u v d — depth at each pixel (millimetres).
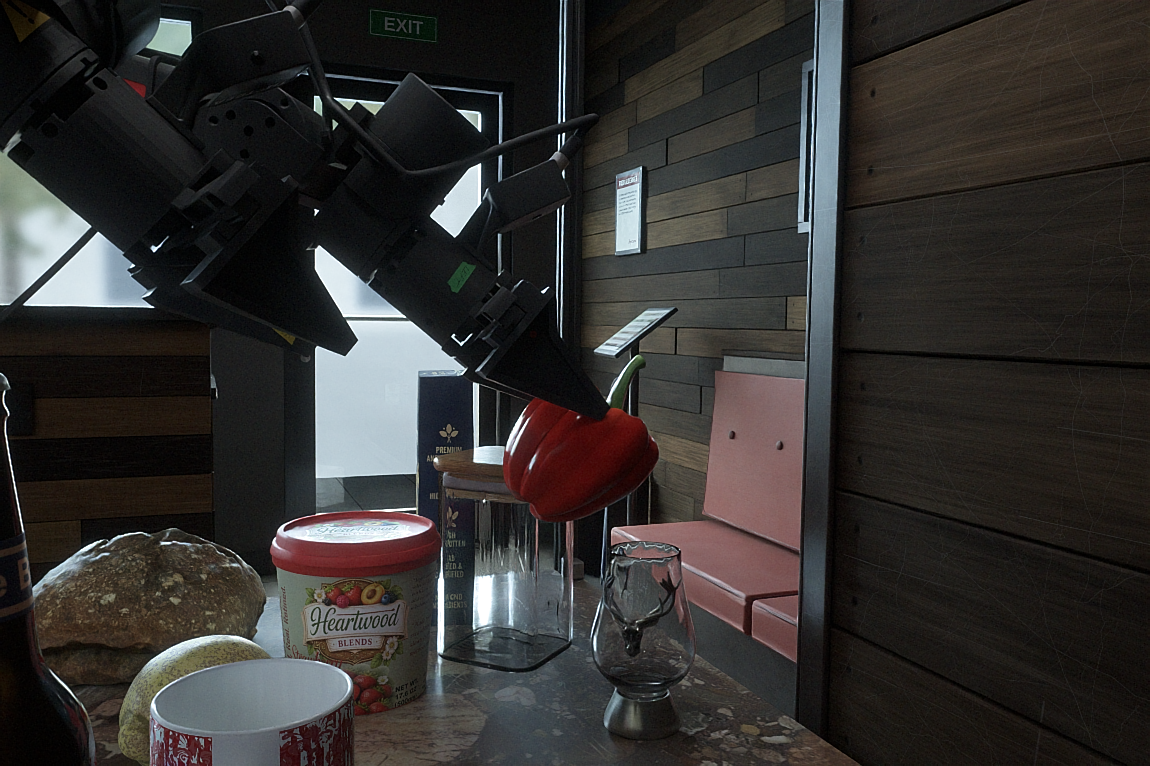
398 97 549
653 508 3693
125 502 2306
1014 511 540
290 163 542
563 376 554
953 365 583
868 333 650
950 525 585
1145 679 465
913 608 617
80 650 652
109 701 631
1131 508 472
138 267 460
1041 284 516
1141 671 467
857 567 669
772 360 2768
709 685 673
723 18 3153
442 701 639
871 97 651
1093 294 486
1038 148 522
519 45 4258
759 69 2960
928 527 603
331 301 435
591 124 605
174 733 379
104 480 2286
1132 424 471
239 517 3949
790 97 2797
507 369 544
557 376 553
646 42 3704
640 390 3774
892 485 635
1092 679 493
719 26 3177
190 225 427
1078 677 501
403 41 4069
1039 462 523
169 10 3771
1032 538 529
